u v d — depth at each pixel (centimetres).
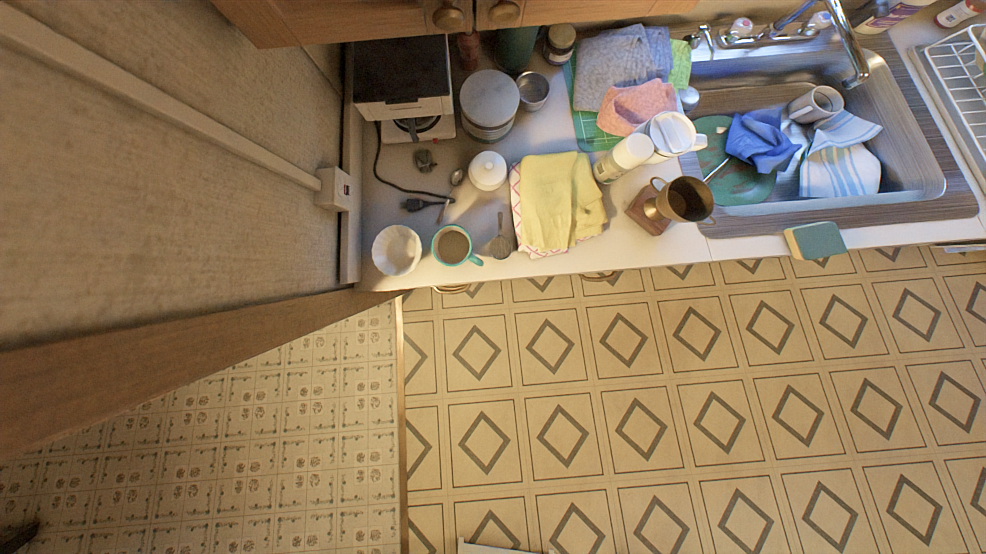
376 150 97.4
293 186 63.1
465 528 142.1
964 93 97.7
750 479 144.5
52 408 24.0
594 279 96.4
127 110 32.7
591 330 162.7
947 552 136.2
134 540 143.6
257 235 51.2
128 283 31.4
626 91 91.0
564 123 98.4
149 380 31.2
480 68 104.4
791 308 163.4
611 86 93.6
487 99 84.9
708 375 156.1
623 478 145.7
